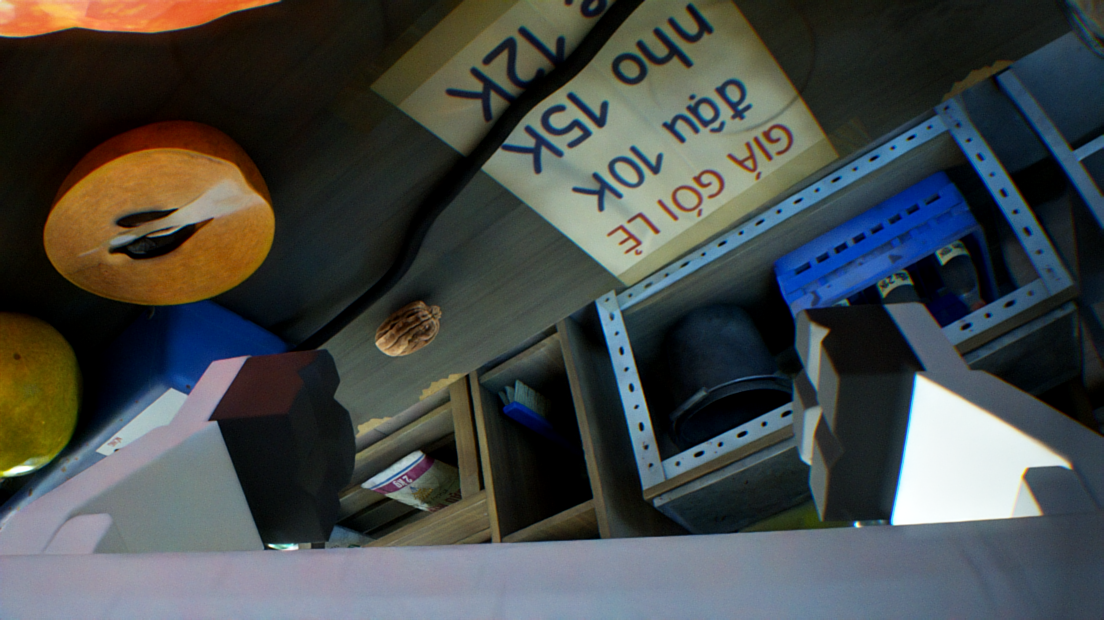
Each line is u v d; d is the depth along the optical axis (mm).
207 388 97
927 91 226
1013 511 50
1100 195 745
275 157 273
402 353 344
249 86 247
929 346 66
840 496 75
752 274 1270
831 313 76
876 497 74
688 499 1239
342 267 322
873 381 67
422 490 1839
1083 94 885
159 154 230
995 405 56
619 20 216
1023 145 1018
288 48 234
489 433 1545
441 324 354
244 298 337
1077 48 812
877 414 68
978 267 1119
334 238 308
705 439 1424
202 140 233
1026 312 825
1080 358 857
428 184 285
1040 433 52
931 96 227
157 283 279
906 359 66
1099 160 774
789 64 228
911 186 1057
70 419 324
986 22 193
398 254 316
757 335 1306
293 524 97
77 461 343
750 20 215
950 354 65
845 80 229
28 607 56
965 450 60
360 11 223
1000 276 1211
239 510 95
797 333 82
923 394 64
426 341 339
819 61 224
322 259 318
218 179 240
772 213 1191
